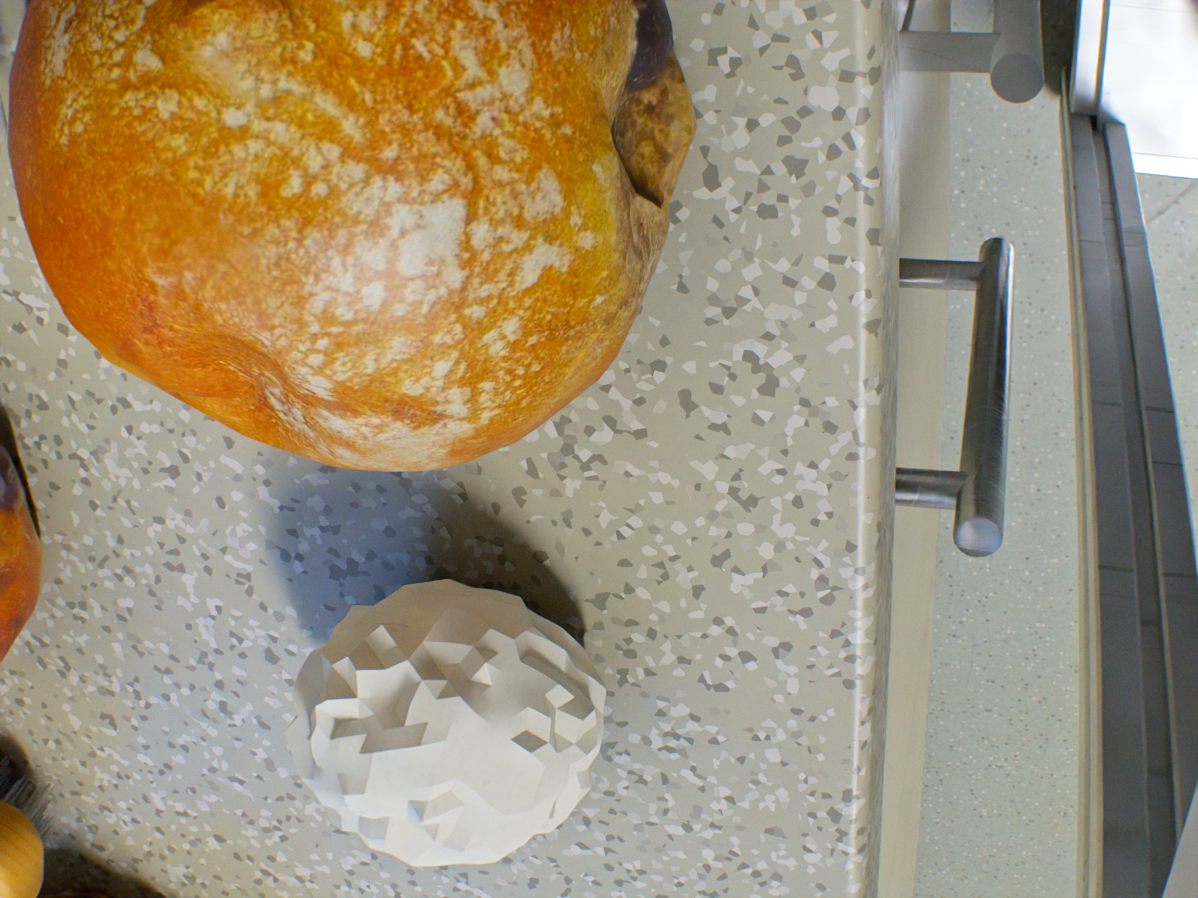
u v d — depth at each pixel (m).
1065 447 1.218
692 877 0.298
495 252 0.175
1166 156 0.919
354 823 0.253
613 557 0.259
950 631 1.351
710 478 0.245
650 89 0.197
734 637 0.261
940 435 1.073
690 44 0.206
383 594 0.278
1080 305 0.699
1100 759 0.427
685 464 0.245
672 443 0.243
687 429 0.241
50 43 0.177
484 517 0.262
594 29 0.177
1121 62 0.894
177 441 0.272
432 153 0.166
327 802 0.256
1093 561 0.515
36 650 0.317
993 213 1.128
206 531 0.282
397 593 0.251
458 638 0.239
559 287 0.184
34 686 0.325
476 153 0.169
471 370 0.184
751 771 0.278
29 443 0.283
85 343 0.266
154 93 0.165
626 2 0.184
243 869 0.339
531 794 0.244
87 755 0.333
